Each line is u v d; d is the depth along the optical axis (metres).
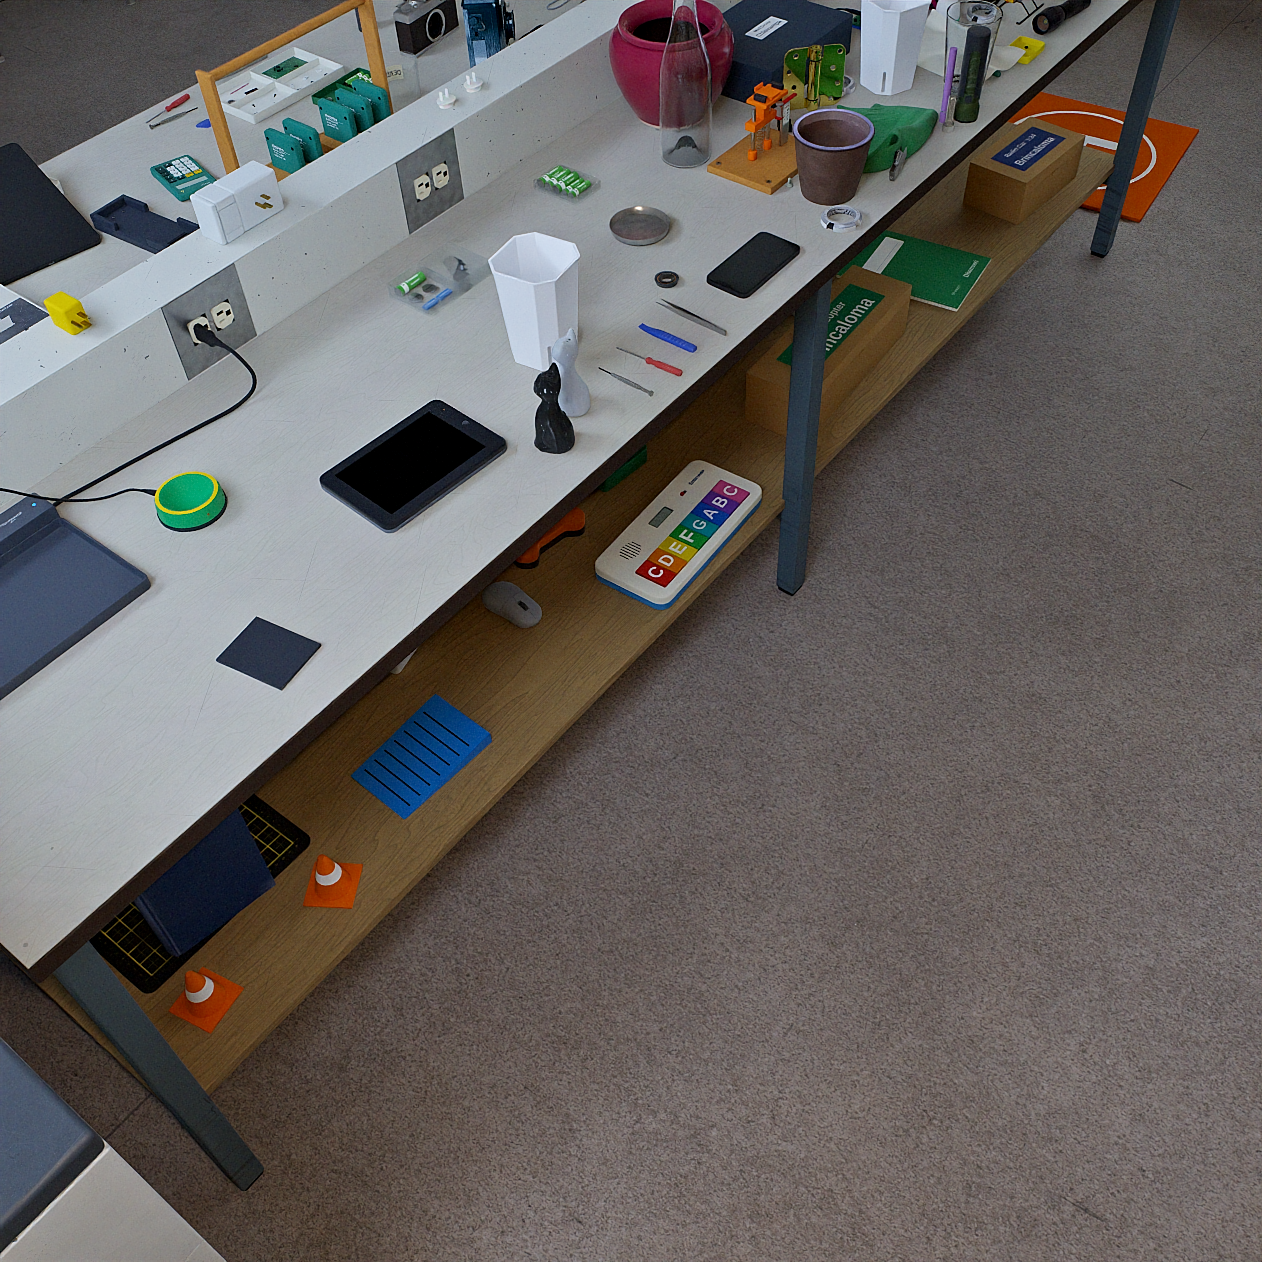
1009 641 2.362
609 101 2.159
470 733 1.945
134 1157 1.812
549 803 2.169
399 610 1.440
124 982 1.724
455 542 1.506
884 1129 1.801
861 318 2.429
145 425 1.663
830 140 1.952
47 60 3.992
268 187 1.723
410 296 1.817
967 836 2.100
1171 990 1.918
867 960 1.966
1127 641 2.352
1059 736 2.221
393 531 1.517
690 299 1.799
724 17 2.208
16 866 1.243
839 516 2.585
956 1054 1.867
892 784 2.170
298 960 1.736
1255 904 2.004
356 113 1.984
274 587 1.470
